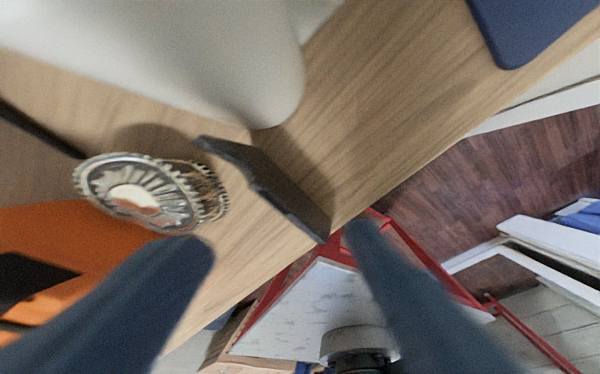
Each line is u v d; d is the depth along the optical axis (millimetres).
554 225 967
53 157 107
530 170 975
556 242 899
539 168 971
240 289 204
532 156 925
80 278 84
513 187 1037
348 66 90
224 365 1116
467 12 81
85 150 105
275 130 105
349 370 255
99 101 92
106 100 92
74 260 96
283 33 55
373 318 286
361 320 288
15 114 90
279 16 50
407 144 115
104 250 108
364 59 88
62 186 118
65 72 84
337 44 84
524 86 100
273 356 370
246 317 1407
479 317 311
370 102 100
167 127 101
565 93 325
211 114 70
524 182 1021
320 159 118
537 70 95
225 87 53
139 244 124
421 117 106
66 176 114
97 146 105
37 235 91
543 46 86
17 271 71
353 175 126
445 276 433
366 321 292
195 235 151
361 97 98
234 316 1680
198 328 258
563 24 82
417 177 958
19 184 115
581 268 842
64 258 93
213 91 53
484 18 79
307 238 161
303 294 228
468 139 851
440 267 475
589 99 309
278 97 75
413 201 1054
